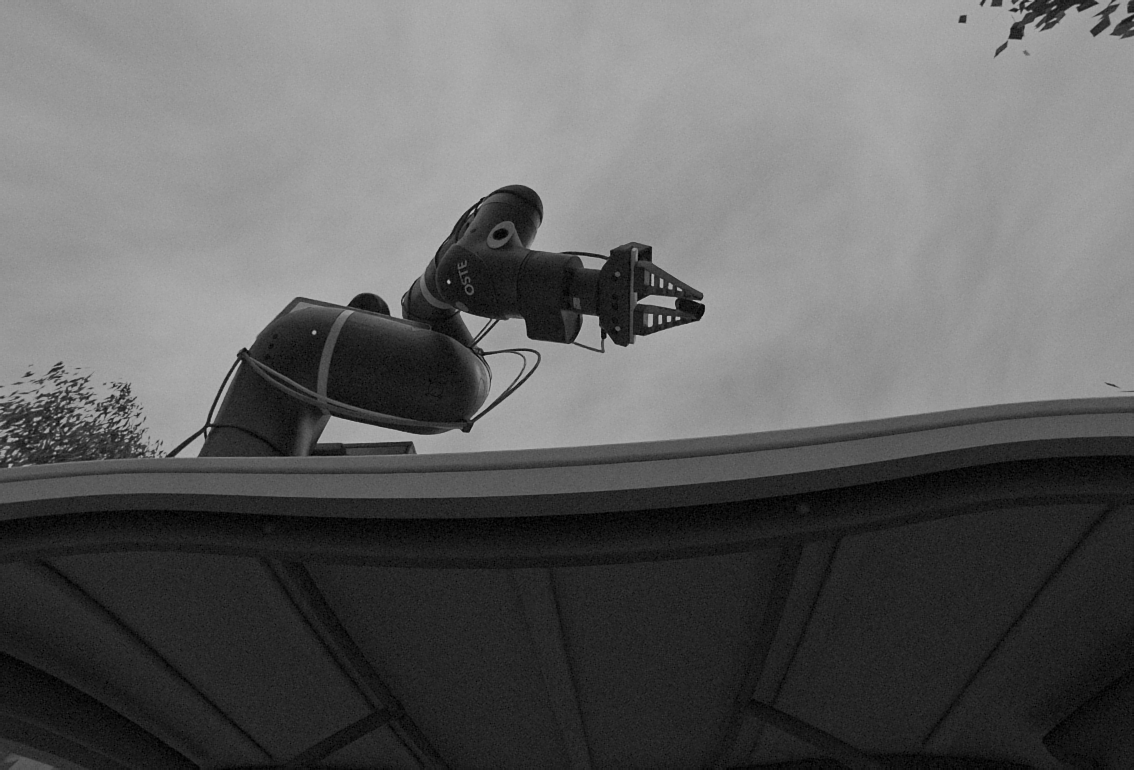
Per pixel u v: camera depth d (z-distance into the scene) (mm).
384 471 310
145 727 545
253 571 360
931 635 414
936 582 370
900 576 363
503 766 569
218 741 570
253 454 513
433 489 295
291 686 479
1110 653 418
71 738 476
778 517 291
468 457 314
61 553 313
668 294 588
